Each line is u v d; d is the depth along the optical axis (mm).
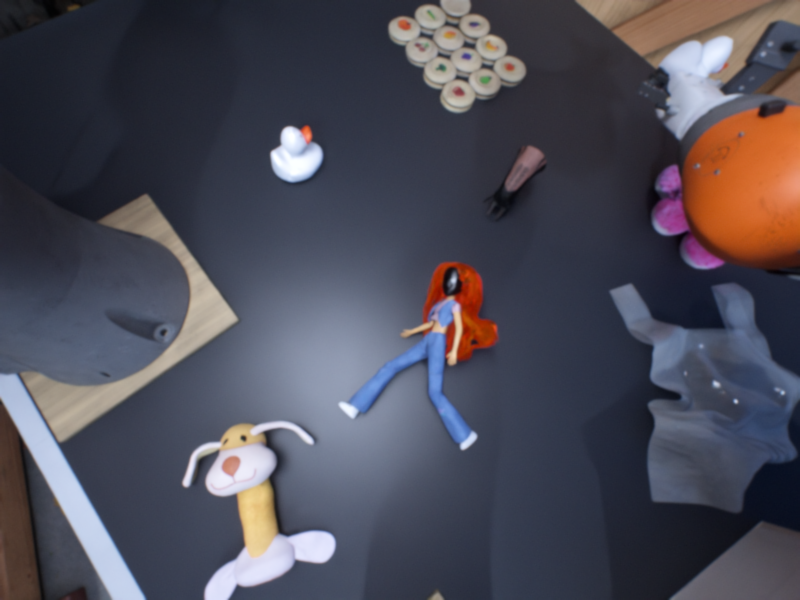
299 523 475
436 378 490
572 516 503
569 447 529
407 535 481
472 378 547
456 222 621
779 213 261
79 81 645
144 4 707
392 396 530
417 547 478
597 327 586
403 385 536
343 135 655
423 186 637
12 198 299
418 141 663
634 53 770
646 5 857
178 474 481
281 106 662
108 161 604
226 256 573
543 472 516
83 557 1033
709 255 607
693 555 500
